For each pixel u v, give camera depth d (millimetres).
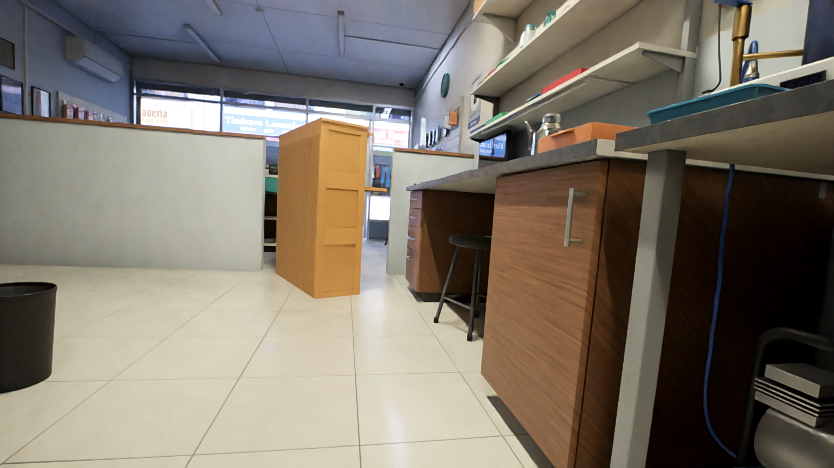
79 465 813
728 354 816
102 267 2888
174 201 2957
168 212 2957
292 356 1473
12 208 2744
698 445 828
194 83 5884
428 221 2384
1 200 2725
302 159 2532
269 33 4674
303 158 2515
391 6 3872
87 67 4577
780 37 980
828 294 861
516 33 2609
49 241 2815
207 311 1970
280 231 2968
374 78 6146
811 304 851
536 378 903
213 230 3036
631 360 635
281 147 2936
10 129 2689
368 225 6657
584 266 741
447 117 4052
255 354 1470
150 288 2356
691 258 769
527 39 2109
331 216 2369
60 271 2657
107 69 4848
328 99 6302
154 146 2888
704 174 754
